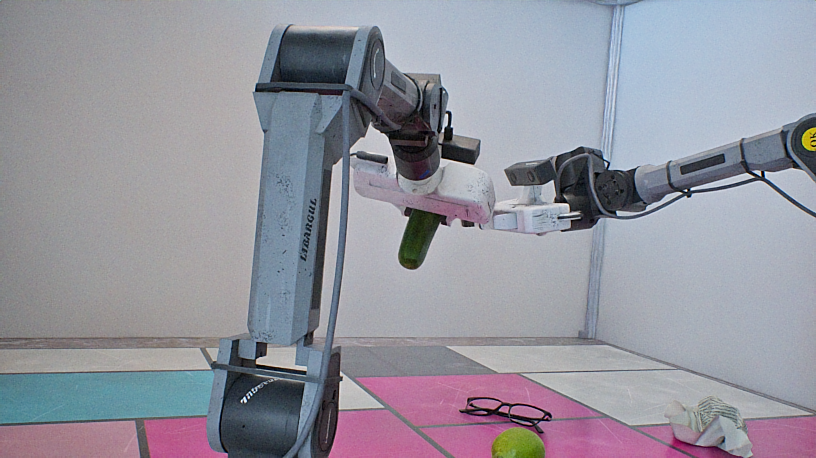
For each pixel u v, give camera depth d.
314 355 0.524
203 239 1.471
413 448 0.914
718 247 1.491
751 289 1.411
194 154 1.453
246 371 0.529
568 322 1.829
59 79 1.351
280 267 0.532
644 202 1.023
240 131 1.485
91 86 1.373
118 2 1.381
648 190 1.003
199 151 1.456
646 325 1.672
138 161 1.414
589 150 1.069
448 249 1.686
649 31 1.718
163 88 1.422
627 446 0.989
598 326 1.831
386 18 1.589
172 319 1.458
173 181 1.441
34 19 1.329
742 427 0.997
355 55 0.558
